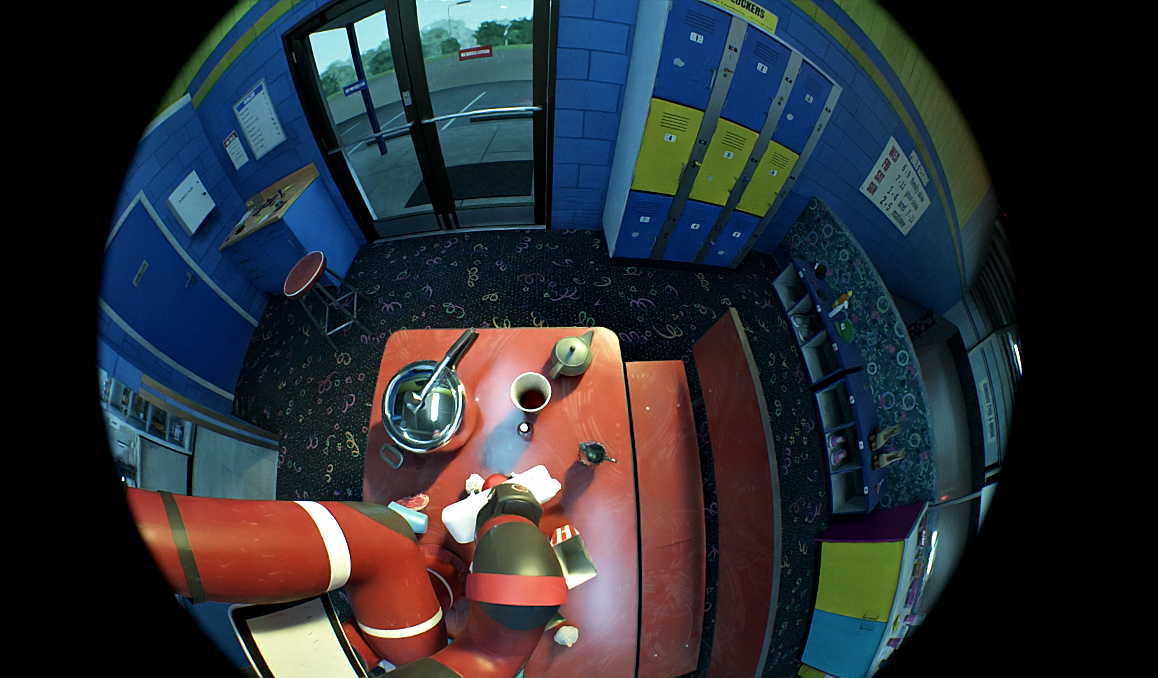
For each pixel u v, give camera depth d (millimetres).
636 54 794
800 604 610
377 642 111
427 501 518
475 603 157
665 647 457
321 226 1408
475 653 123
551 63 930
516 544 198
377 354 1485
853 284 1185
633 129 1075
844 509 818
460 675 85
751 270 2036
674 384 1009
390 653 107
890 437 721
